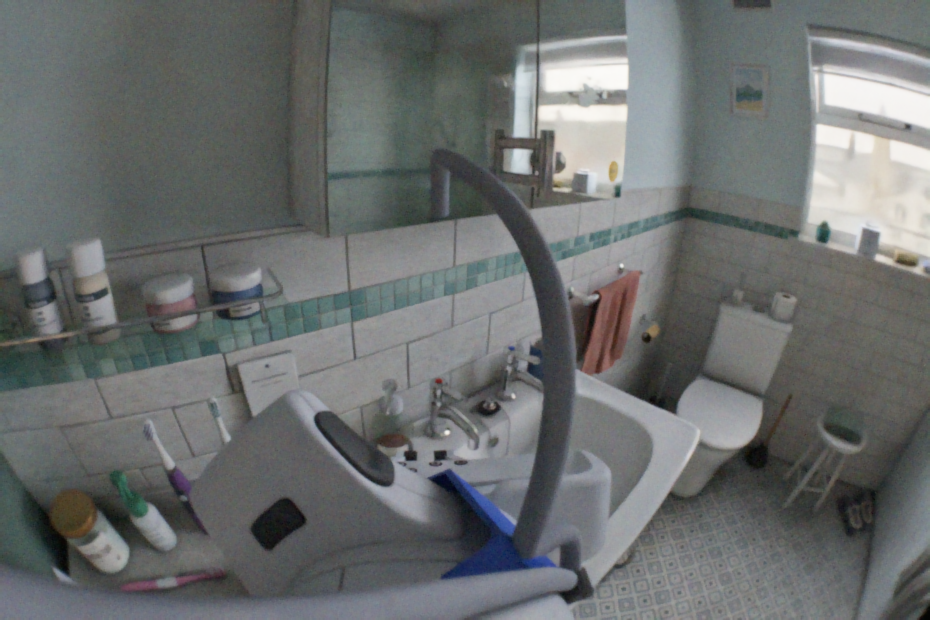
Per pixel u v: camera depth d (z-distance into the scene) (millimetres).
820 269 1067
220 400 434
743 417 1026
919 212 683
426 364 675
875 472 647
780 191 1204
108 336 261
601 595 775
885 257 849
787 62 1049
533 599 56
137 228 340
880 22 586
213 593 258
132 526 304
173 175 359
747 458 1226
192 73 345
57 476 244
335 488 82
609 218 1015
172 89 334
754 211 1314
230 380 443
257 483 83
